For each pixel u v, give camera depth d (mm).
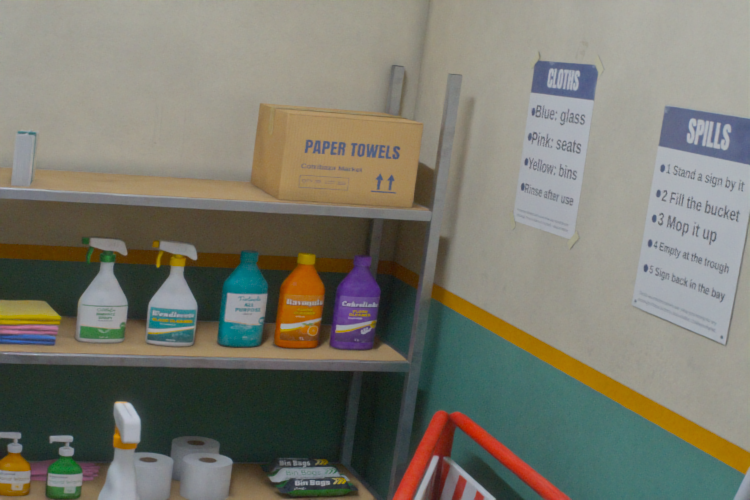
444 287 3262
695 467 2223
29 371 3372
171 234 3407
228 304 3177
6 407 3374
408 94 3510
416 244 3448
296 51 3402
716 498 2160
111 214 3352
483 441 2769
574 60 2718
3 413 3374
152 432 3498
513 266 2919
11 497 3129
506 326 2929
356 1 3419
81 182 3075
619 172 2525
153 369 3464
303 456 3634
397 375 3507
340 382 3621
